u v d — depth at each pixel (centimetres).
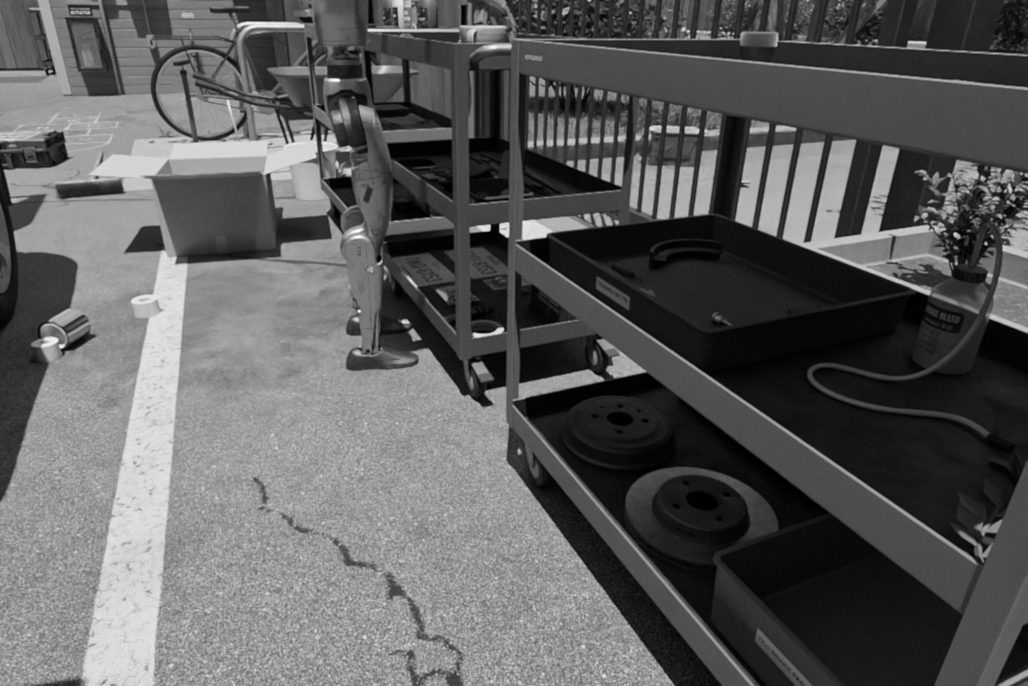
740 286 123.1
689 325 93.1
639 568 105.3
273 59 832.2
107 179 372.0
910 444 79.0
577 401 153.0
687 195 388.4
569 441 137.4
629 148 168.8
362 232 179.2
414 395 182.4
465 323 169.9
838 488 66.7
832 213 357.6
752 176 436.8
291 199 367.1
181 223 275.4
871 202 380.0
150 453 157.0
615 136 294.4
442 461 155.9
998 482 72.8
